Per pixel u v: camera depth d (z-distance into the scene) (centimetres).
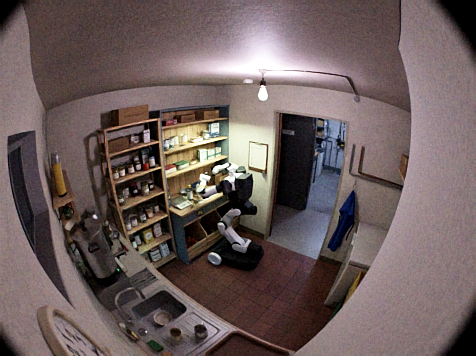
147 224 221.3
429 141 14.2
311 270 249.5
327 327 49.3
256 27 41.3
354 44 34.9
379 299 19.1
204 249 286.1
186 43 56.5
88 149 167.8
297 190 395.3
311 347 46.3
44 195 61.0
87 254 83.8
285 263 268.8
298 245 304.6
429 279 5.2
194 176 304.8
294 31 40.2
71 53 26.7
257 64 102.5
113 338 39.1
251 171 299.2
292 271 252.4
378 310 16.2
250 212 239.0
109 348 23.1
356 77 82.6
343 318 36.4
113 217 211.2
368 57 40.6
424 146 17.0
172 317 117.5
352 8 13.9
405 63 17.5
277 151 273.2
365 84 93.6
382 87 79.6
